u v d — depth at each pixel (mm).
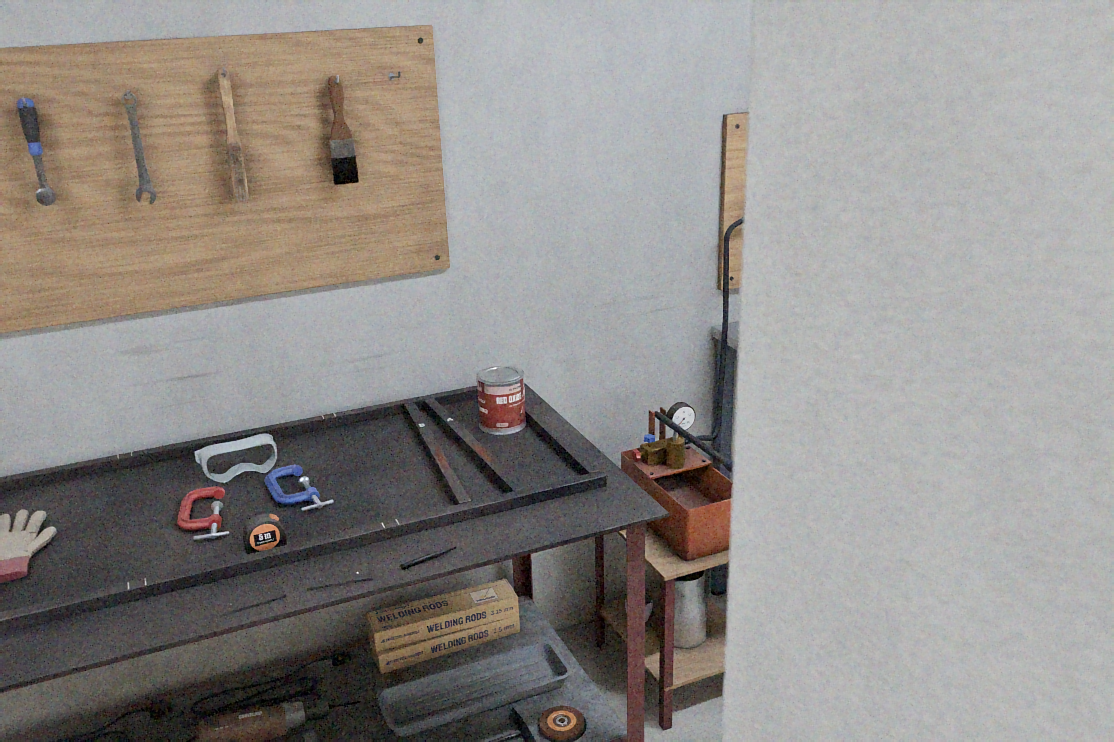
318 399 2352
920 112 222
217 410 2264
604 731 2210
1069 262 194
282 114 2088
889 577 261
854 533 272
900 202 233
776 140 272
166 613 1654
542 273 2478
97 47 1912
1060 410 202
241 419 2293
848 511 273
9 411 2086
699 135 2524
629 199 2506
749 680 340
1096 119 183
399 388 2427
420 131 2217
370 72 2131
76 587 1733
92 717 2309
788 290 280
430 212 2289
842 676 289
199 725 2167
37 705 2328
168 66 1972
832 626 289
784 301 282
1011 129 201
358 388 2384
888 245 239
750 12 2465
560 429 2264
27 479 2077
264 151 2098
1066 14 185
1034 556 215
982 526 228
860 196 245
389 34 2120
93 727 2272
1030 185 199
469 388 2437
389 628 2396
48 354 2079
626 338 2642
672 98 2459
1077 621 208
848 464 269
